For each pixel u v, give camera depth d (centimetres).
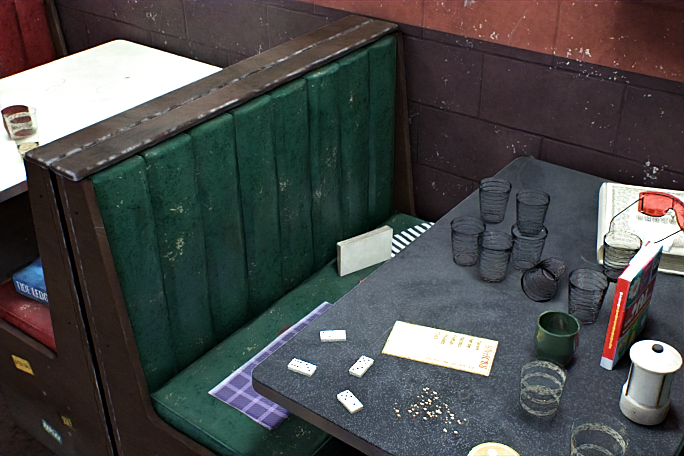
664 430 142.9
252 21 278.4
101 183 167.0
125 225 175.0
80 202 167.2
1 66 333.6
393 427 144.4
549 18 212.4
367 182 250.0
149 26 313.1
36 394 228.9
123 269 178.9
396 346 162.6
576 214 205.0
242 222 208.7
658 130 207.4
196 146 186.3
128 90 279.1
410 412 147.5
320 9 257.9
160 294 191.0
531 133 230.4
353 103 229.9
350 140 234.8
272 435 183.8
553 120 224.4
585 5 205.1
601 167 221.6
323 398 150.8
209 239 199.8
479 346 162.2
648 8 196.0
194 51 303.4
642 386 140.6
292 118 209.6
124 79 287.8
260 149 202.9
